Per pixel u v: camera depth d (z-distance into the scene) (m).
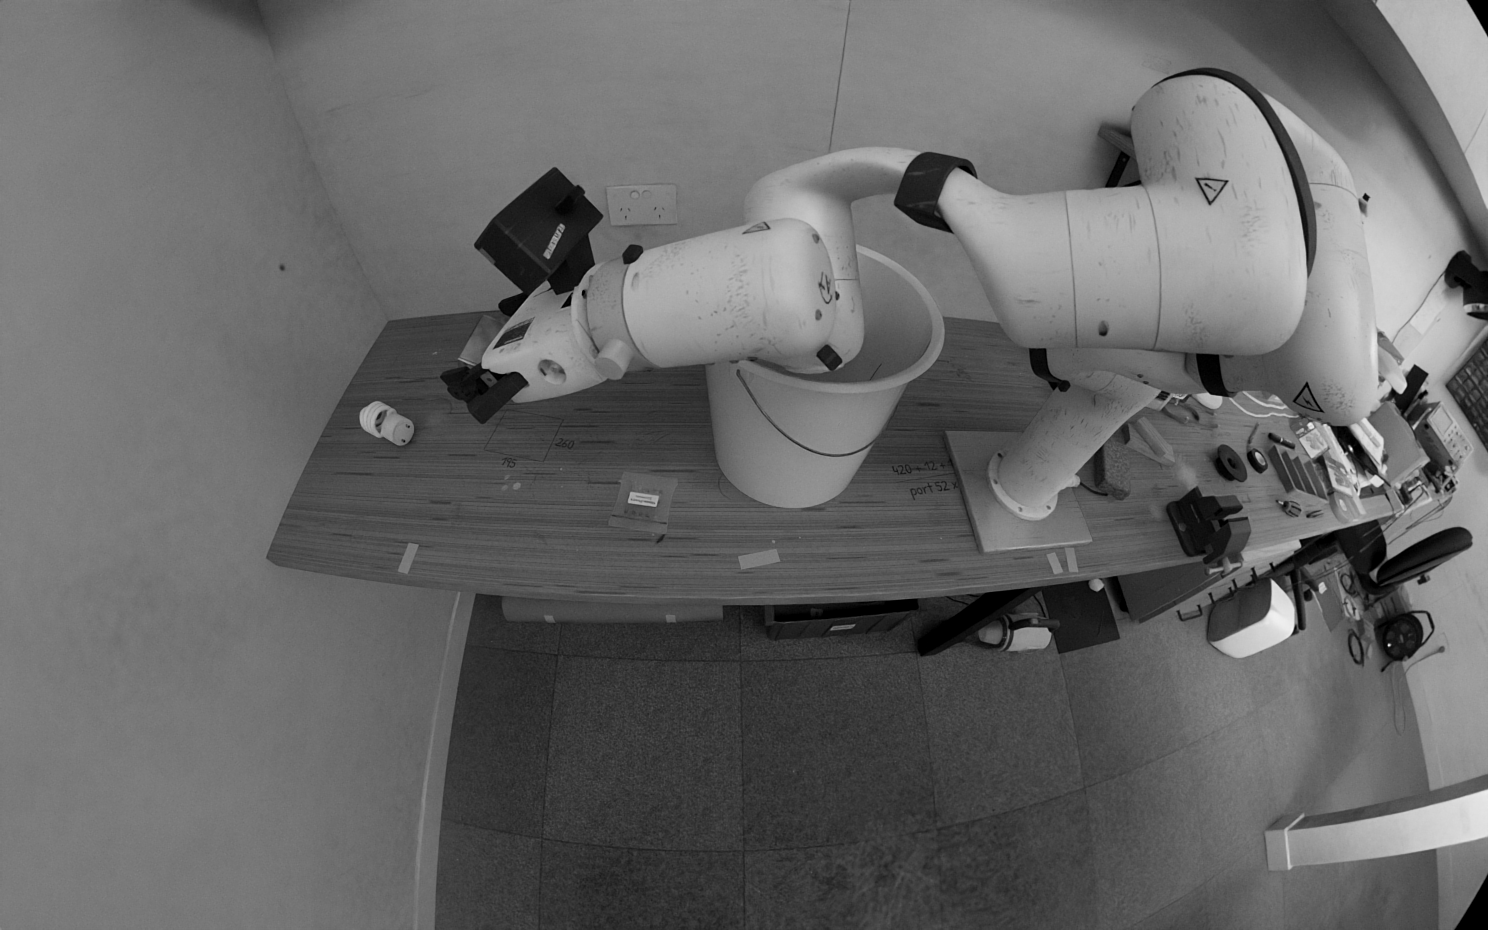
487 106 0.556
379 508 0.607
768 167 0.668
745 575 0.575
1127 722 1.035
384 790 0.733
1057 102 0.520
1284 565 1.162
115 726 0.223
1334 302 0.118
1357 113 0.279
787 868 0.890
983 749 1.044
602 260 0.805
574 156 0.641
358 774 0.668
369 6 0.386
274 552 0.548
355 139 0.551
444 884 0.795
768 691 1.161
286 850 0.426
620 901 0.828
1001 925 0.744
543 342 0.282
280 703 0.521
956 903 0.801
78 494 0.230
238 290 0.467
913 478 0.663
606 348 0.264
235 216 0.430
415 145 0.585
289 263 0.564
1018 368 0.818
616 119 0.597
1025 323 0.203
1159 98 0.132
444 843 0.861
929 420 0.730
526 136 0.605
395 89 0.502
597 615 1.190
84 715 0.185
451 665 1.099
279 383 0.578
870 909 0.815
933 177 0.203
